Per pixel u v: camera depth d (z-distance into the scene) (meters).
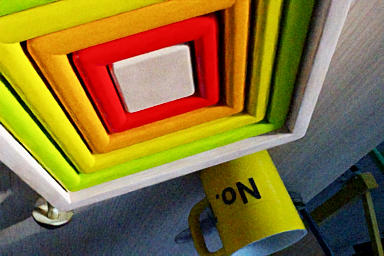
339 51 0.299
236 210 0.358
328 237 4.917
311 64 0.199
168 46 0.171
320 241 1.061
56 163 0.213
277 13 0.168
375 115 0.419
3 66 0.149
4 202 0.343
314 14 0.180
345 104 0.376
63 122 0.189
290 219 0.351
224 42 0.182
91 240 0.485
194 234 0.424
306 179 0.529
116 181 0.254
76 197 0.251
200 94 0.210
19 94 0.165
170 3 0.150
